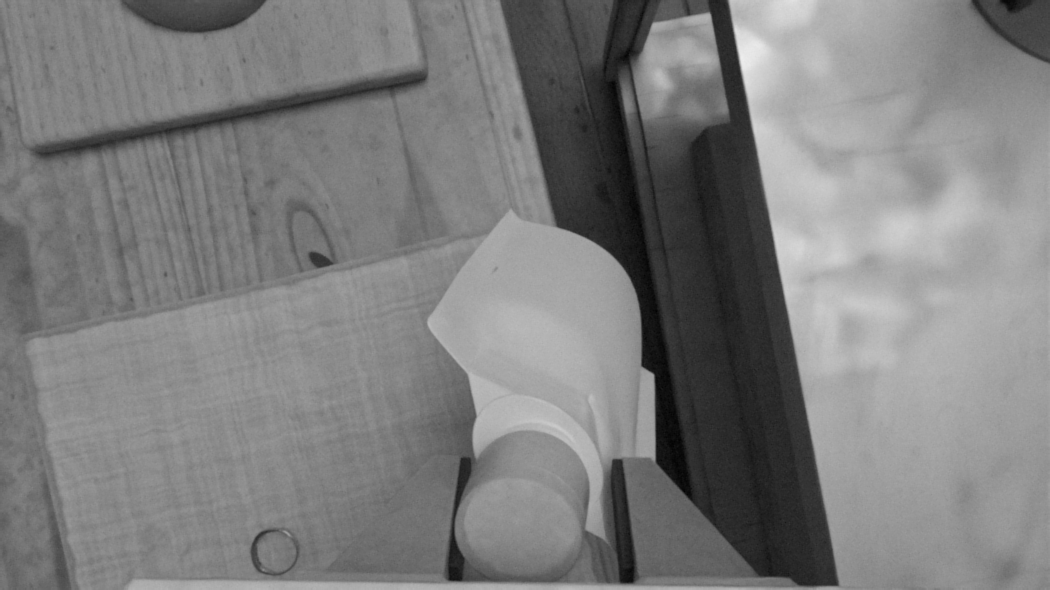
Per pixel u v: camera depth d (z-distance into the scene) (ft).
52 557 1.167
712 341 3.574
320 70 1.111
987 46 1.636
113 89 1.122
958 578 1.619
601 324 0.660
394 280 1.150
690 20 3.640
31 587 1.168
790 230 1.645
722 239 3.331
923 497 1.625
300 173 1.163
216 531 1.153
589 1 4.118
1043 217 1.626
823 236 1.642
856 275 1.638
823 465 1.634
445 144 1.155
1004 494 1.619
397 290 1.150
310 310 1.153
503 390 0.531
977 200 1.631
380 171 1.158
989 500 1.620
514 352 0.579
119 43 1.123
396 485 1.143
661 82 3.604
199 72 1.118
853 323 1.637
